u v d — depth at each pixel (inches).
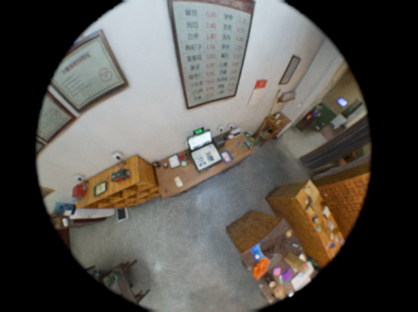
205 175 46.85
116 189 29.12
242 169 82.81
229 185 75.70
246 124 68.05
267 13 11.13
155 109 26.68
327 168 57.53
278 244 24.81
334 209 36.99
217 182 77.63
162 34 12.03
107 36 7.24
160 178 46.51
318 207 31.84
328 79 29.64
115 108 19.49
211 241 53.48
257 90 40.06
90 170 28.39
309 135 103.35
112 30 6.92
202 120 41.87
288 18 11.61
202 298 28.29
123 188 29.66
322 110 88.93
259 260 22.78
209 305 24.35
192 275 39.48
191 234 56.57
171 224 60.39
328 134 104.64
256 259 23.23
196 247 51.35
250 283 32.61
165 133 37.34
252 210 63.44
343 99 52.96
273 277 17.06
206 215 63.90
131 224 58.16
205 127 47.35
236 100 40.67
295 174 75.48
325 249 18.04
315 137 101.10
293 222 41.86
